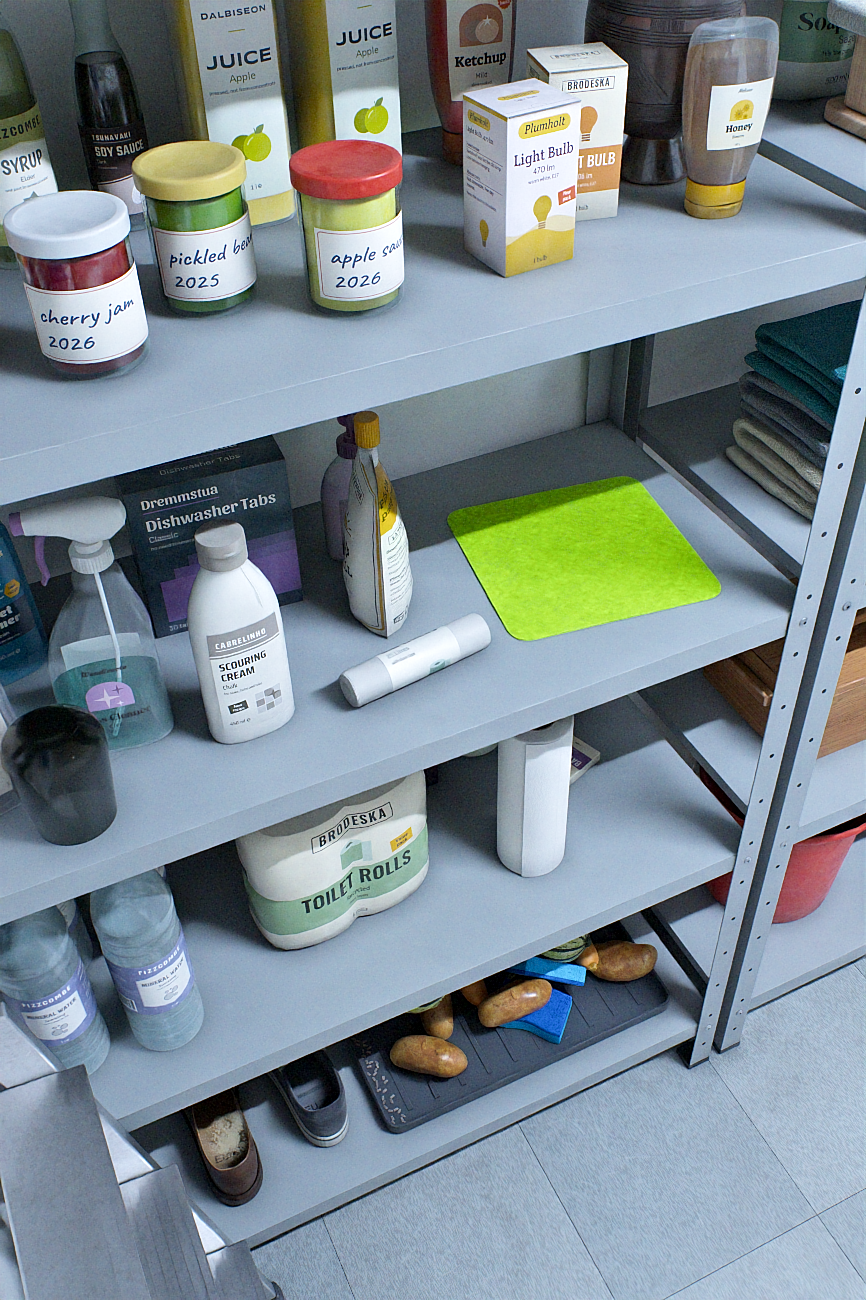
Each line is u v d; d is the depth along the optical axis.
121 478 1.094
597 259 0.924
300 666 1.154
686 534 1.294
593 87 0.909
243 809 1.024
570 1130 1.720
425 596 1.227
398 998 1.317
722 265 0.911
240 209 0.840
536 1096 1.632
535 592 1.225
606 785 1.537
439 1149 1.589
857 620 1.522
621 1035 1.696
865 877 1.887
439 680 1.135
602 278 0.900
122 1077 1.256
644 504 1.333
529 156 0.852
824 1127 1.715
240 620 0.992
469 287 0.894
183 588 1.161
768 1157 1.685
